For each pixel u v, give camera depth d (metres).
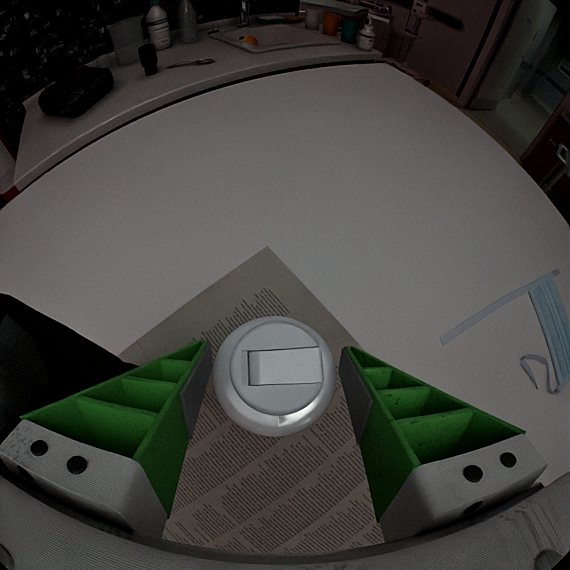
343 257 0.296
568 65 2.431
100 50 0.563
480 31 1.421
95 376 0.090
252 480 0.202
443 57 2.039
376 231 0.313
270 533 0.179
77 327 0.245
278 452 0.214
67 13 0.355
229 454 0.211
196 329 0.255
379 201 0.334
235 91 0.435
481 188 0.374
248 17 0.709
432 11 1.633
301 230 0.307
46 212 0.306
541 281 0.301
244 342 0.084
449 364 0.252
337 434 0.222
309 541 0.176
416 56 2.311
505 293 0.292
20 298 0.250
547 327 0.271
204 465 0.204
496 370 0.250
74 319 0.248
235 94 0.430
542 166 1.552
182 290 0.270
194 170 0.339
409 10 1.852
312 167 0.350
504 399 0.235
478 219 0.341
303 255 0.294
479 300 0.285
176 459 0.060
